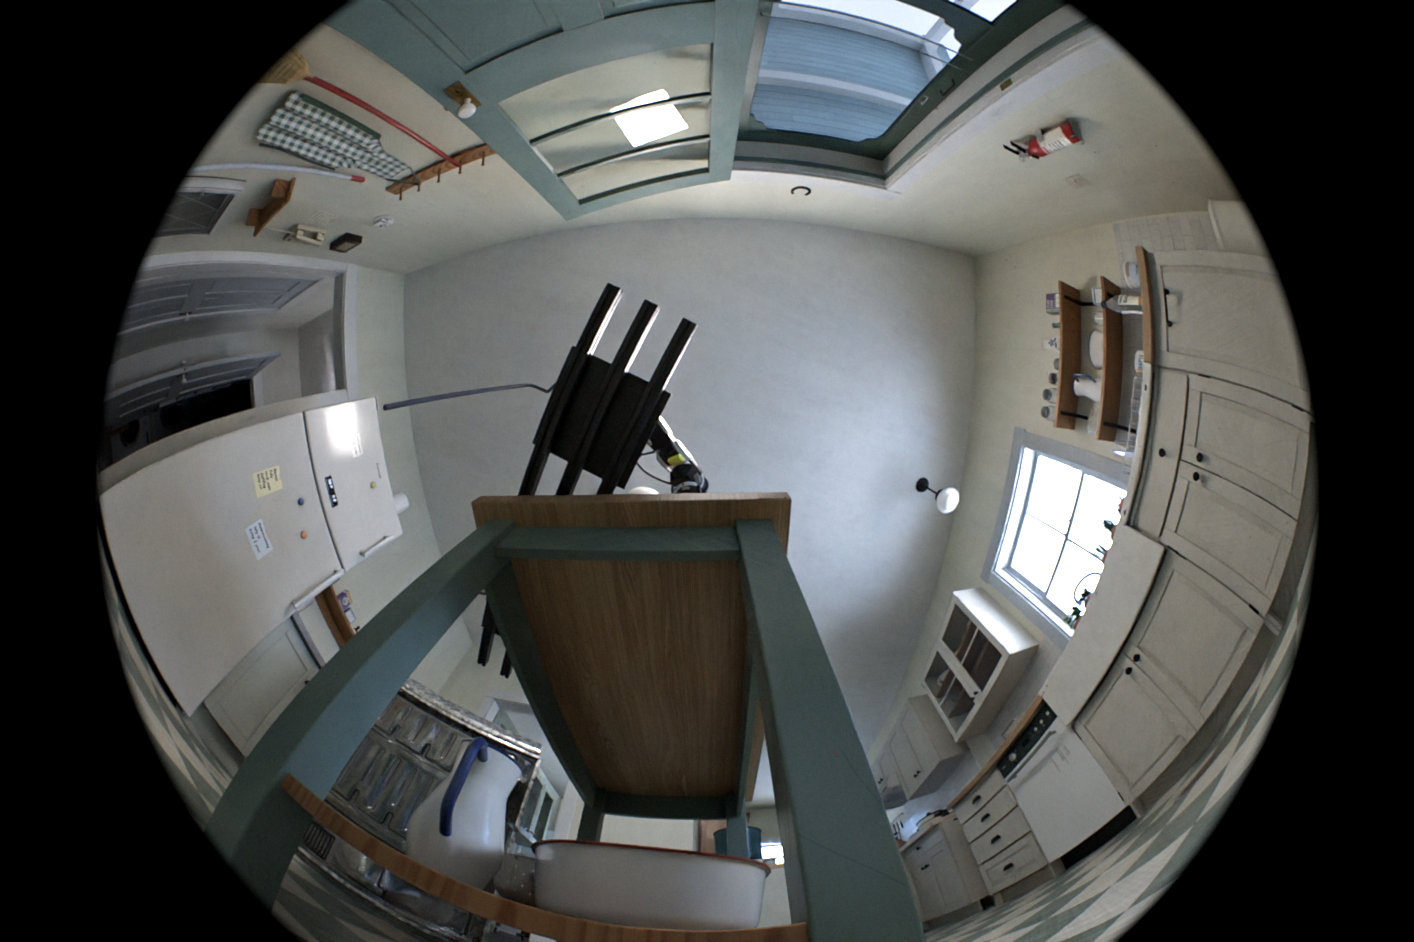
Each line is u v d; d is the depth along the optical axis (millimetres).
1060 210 929
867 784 200
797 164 1351
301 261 979
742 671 840
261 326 1439
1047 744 939
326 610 1455
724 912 204
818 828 172
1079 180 609
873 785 198
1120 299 669
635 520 705
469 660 2967
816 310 2270
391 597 2148
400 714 854
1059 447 1565
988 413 2268
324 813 97
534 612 781
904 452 2599
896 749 2760
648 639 803
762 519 701
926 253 2088
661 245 2118
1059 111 316
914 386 2432
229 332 1063
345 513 1204
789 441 2571
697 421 2521
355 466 1275
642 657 822
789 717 275
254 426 647
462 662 2922
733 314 2284
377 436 1427
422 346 2263
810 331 2319
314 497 1007
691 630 794
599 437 727
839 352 2364
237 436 561
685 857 252
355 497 1277
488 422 2490
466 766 299
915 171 1132
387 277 1857
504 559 652
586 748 970
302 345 2107
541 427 689
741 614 780
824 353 2368
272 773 87
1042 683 1512
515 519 703
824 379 2427
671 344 642
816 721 268
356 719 232
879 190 1409
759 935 103
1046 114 375
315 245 872
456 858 209
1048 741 940
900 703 3376
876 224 1910
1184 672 352
